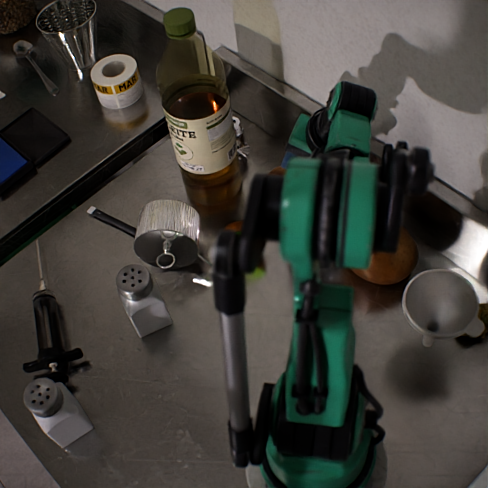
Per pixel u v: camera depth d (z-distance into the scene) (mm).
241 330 388
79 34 1009
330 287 442
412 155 334
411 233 835
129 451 709
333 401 448
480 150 671
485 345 736
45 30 1044
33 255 877
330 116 620
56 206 946
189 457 699
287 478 539
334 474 516
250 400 731
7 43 1166
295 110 859
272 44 841
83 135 998
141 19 1023
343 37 723
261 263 833
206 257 847
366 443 529
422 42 633
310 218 351
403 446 681
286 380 447
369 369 737
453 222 750
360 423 476
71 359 766
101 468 700
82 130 1005
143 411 735
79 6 1059
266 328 781
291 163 366
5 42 1168
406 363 736
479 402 698
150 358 773
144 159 955
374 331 763
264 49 863
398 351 745
